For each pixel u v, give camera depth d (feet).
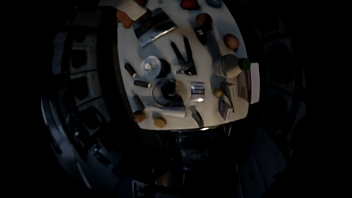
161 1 0.714
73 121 1.634
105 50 4.213
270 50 1.220
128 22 0.892
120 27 1.019
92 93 3.578
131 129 6.072
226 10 0.557
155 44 1.061
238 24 2.084
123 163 8.333
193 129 1.961
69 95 1.587
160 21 0.850
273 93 1.829
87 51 2.655
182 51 1.027
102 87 4.421
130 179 6.251
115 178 5.394
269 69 1.811
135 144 6.884
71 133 6.087
